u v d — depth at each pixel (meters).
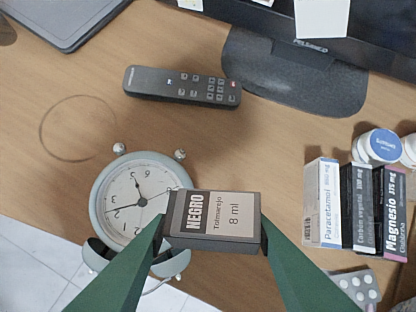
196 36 0.425
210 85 0.372
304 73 0.404
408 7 0.273
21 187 0.322
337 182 0.311
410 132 0.400
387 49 0.328
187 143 0.361
